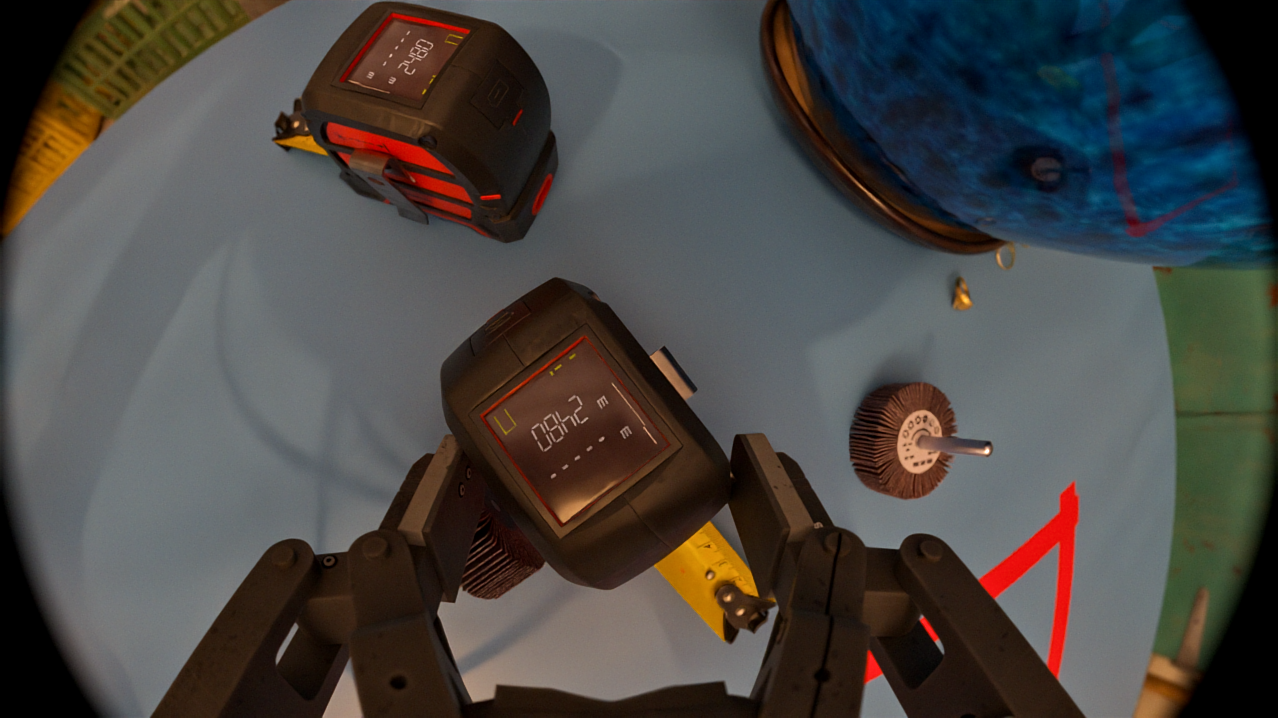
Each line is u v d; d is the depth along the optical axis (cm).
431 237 17.1
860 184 16.5
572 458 9.1
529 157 13.7
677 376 11.3
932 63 7.9
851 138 15.5
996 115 7.4
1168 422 22.8
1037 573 19.1
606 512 8.7
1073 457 20.1
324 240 16.6
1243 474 17.6
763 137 19.1
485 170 11.6
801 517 8.0
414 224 17.1
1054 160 6.8
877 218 17.6
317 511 15.5
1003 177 9.1
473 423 9.0
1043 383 20.1
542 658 16.0
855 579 6.3
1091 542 20.0
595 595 16.5
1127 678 20.3
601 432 9.2
